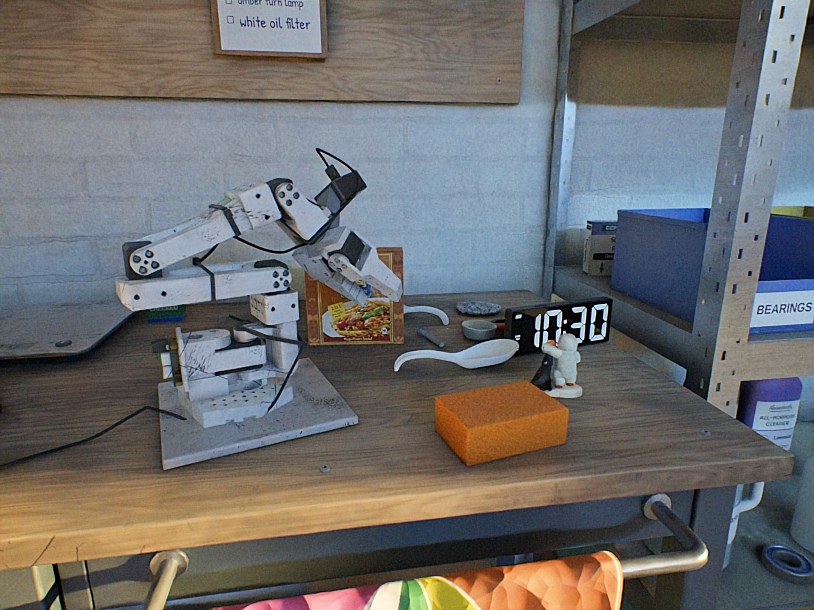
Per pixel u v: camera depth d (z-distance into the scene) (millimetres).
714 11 865
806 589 725
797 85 996
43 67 771
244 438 449
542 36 895
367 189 912
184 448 434
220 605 1081
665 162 992
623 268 780
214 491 392
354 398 543
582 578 383
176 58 796
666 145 983
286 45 797
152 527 358
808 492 934
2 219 831
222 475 412
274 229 904
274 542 417
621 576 388
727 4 827
